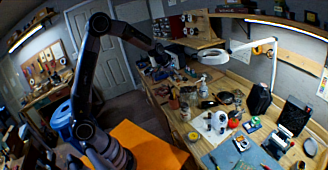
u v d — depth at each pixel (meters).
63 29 1.580
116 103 2.376
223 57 0.489
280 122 0.449
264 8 0.448
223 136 0.528
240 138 0.475
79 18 1.645
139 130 0.763
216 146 0.494
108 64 2.252
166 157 0.572
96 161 0.142
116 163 0.440
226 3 0.519
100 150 0.396
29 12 1.028
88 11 1.661
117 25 0.374
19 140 0.478
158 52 0.530
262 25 0.514
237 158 0.412
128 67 2.421
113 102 2.427
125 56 2.302
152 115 1.910
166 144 0.642
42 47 1.487
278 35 0.445
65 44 1.711
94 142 0.375
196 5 0.960
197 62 1.304
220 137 0.528
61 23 1.513
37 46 1.419
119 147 0.476
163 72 1.148
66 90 1.533
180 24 1.051
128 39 0.440
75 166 0.139
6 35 0.844
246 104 0.658
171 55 1.233
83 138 0.348
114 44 2.132
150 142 0.670
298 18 0.292
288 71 0.458
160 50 0.536
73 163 0.144
